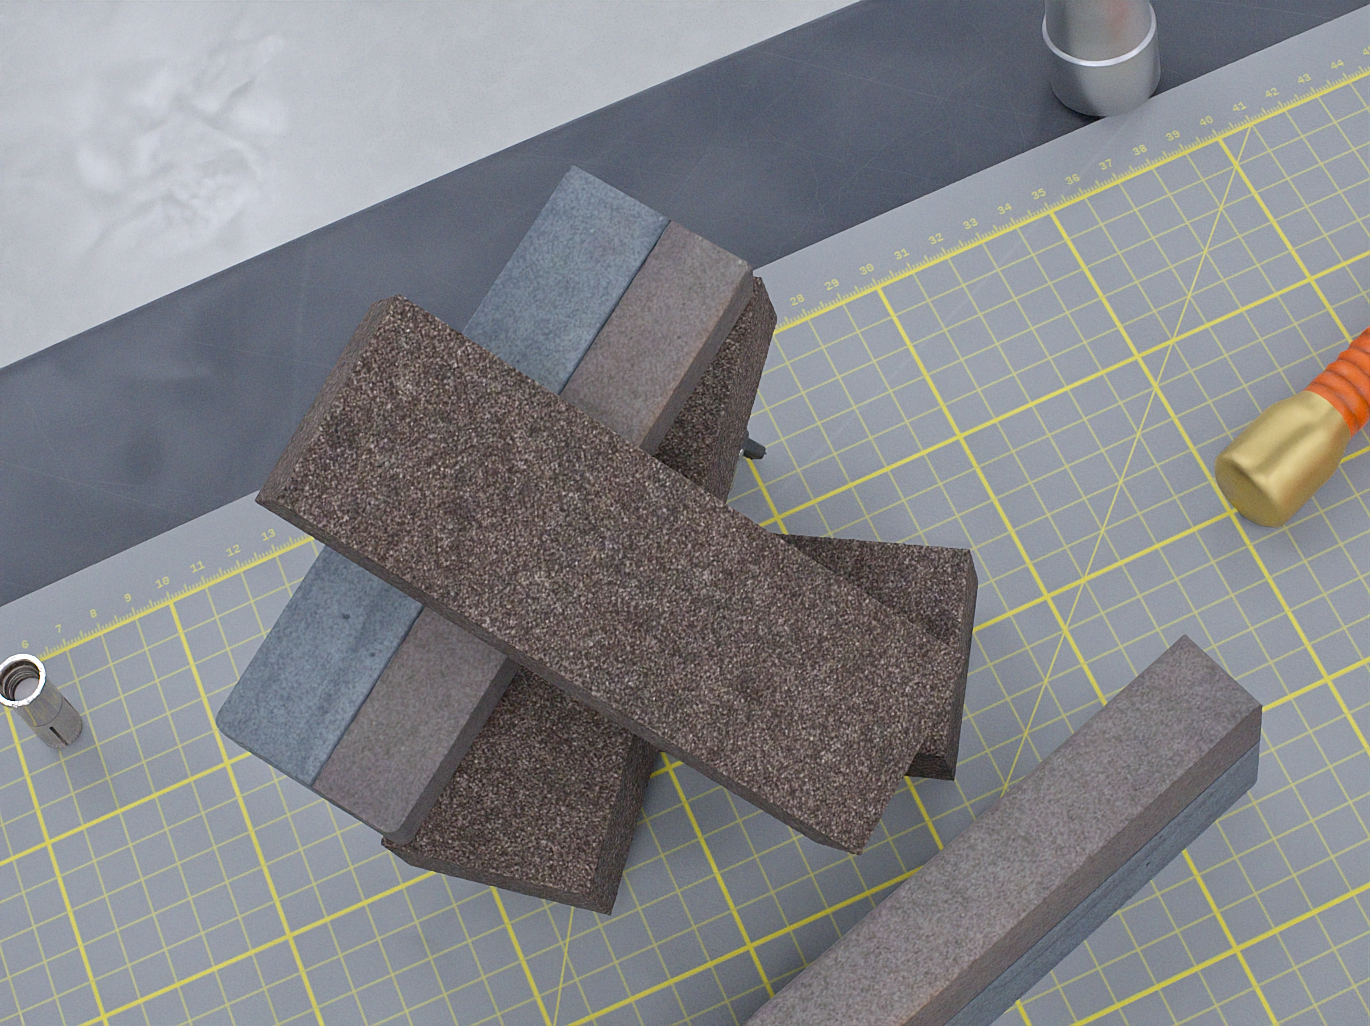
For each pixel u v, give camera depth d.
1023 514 0.664
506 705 0.608
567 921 0.634
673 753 0.591
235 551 0.696
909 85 0.733
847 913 0.624
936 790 0.634
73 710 0.674
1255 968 0.601
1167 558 0.652
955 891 0.571
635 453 0.570
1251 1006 0.597
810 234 0.716
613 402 0.599
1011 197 0.708
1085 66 0.699
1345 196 0.691
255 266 0.742
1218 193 0.698
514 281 0.606
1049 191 0.707
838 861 0.630
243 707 0.586
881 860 0.628
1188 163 0.704
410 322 0.554
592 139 0.742
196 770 0.669
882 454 0.678
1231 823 0.618
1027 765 0.633
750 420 0.689
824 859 0.631
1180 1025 0.598
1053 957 0.602
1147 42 0.699
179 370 0.729
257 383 0.723
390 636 0.588
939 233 0.706
